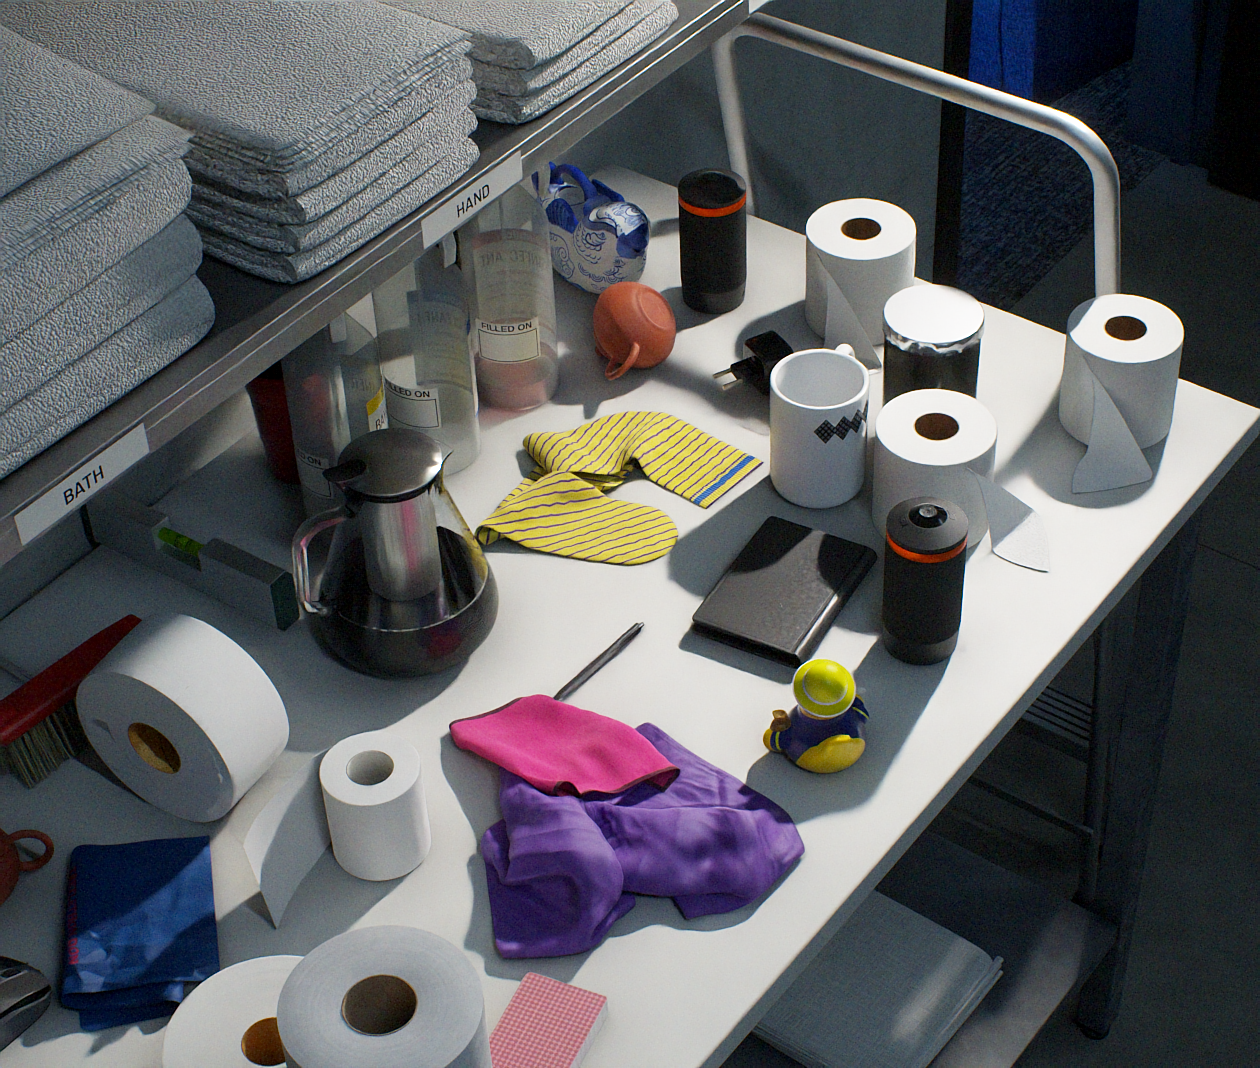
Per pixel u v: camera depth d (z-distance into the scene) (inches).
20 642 78.79
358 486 72.75
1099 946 101.59
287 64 62.91
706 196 87.67
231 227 62.80
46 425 57.45
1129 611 102.46
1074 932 102.23
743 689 75.82
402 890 70.13
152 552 80.62
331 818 69.47
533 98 67.96
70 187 55.63
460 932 68.85
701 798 72.29
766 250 94.02
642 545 81.04
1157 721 94.18
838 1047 97.11
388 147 63.10
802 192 115.97
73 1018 66.98
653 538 81.28
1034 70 166.07
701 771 73.11
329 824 70.02
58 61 58.73
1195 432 84.52
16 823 72.69
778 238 94.61
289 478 84.12
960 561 73.81
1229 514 135.28
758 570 78.99
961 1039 98.27
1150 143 163.86
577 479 82.38
